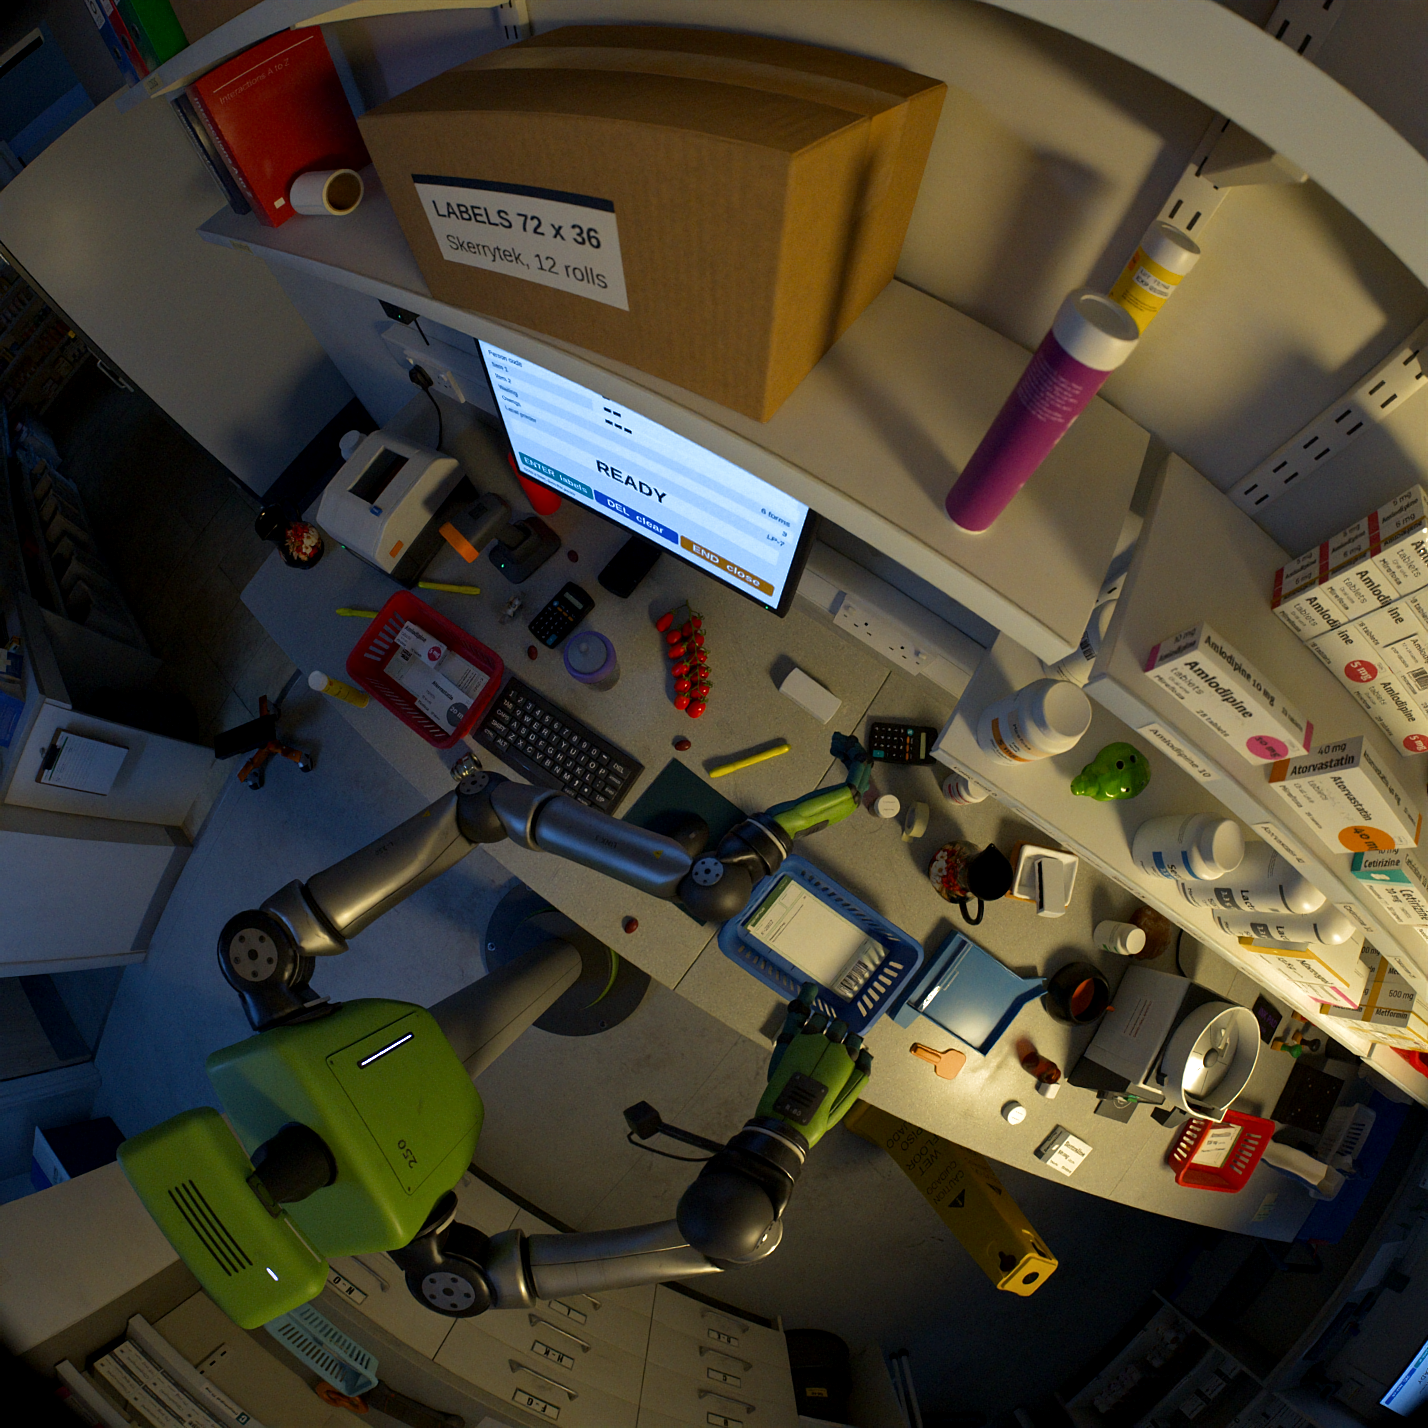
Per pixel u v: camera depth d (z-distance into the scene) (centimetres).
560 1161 140.6
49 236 36.8
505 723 87.4
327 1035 44.6
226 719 175.5
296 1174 29.5
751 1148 34.3
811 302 24.6
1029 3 5.8
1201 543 29.7
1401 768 26.0
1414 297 11.8
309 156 35.3
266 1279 16.5
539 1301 88.8
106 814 122.7
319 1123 35.8
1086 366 16.2
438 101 17.5
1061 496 29.8
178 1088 128.4
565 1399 58.1
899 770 89.3
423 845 59.6
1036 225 25.8
